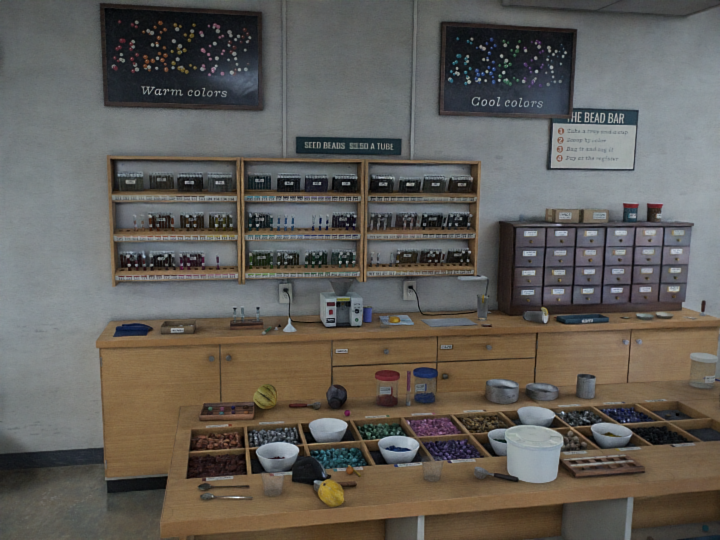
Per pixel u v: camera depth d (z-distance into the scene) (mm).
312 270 4179
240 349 3821
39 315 4056
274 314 4323
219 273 4071
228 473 2132
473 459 2221
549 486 2039
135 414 3765
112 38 3886
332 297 4027
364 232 4199
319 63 4140
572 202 4591
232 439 2417
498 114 4378
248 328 3954
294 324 4099
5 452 4140
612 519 2220
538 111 4431
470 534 2491
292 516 1872
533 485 2044
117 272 3976
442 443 2386
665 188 4706
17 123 3875
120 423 3757
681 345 4356
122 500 3790
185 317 4221
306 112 4169
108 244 4069
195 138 4070
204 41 3982
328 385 3951
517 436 2109
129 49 3912
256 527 1857
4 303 4009
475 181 4326
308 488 2007
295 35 4088
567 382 4242
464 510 1970
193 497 1944
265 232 4096
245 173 4141
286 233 4108
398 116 4280
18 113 3868
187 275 4040
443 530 2468
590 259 4402
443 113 4309
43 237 3994
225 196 4011
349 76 4185
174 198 3962
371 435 2467
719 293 4915
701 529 2622
